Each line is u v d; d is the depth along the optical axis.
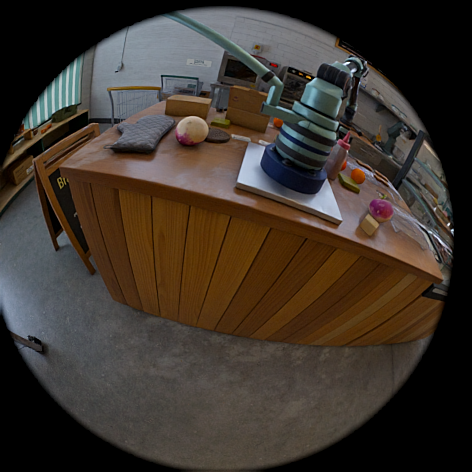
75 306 0.978
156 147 0.508
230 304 0.772
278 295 0.678
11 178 1.293
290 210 0.437
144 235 0.563
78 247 0.995
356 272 0.539
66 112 1.870
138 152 0.470
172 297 0.810
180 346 1.013
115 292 0.908
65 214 0.868
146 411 0.719
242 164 0.493
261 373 0.985
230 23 1.495
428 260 0.500
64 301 0.969
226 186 0.443
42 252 1.114
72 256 1.181
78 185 0.462
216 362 0.992
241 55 0.302
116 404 0.694
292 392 0.917
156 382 0.846
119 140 0.455
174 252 0.595
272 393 0.907
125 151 0.472
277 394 0.904
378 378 0.968
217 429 0.724
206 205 0.427
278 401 0.874
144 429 0.640
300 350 1.110
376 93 1.597
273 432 0.732
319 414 0.810
